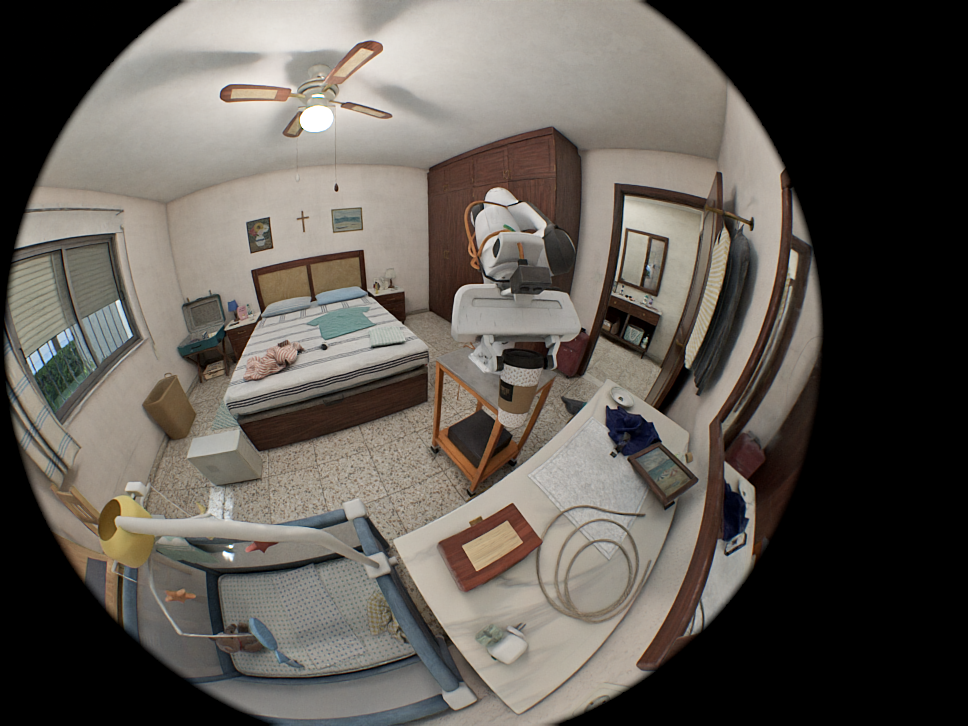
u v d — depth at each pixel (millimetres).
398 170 2600
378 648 258
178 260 1677
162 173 701
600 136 853
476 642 111
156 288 1310
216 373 2118
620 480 325
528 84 595
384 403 1676
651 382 1713
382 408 1690
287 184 2056
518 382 257
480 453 1060
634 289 2279
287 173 1982
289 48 277
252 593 355
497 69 532
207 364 2209
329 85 531
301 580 498
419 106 1040
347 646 247
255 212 2021
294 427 1382
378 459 1370
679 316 1621
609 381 685
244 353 1542
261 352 1558
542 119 951
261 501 957
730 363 206
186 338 1896
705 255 452
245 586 372
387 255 3145
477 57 463
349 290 2731
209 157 946
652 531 168
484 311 285
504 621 140
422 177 2794
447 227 2791
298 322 2111
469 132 1447
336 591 487
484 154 1767
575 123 837
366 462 1344
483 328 275
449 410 1789
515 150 1435
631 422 429
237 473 1006
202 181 1301
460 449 1182
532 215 397
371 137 1561
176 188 1095
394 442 1506
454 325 282
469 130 1405
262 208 2044
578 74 347
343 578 551
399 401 1741
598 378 1964
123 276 764
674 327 1726
